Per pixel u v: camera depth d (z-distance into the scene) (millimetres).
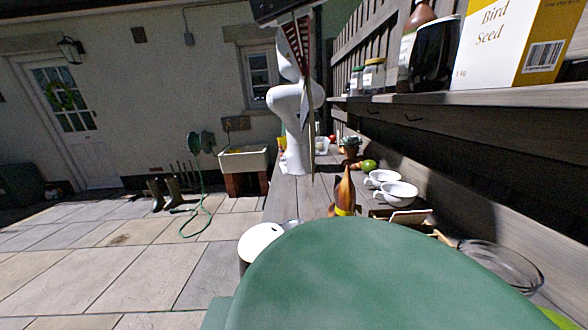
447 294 130
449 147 554
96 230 2003
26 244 1875
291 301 134
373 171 673
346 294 135
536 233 288
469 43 306
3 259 1694
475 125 373
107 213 2336
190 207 2301
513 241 320
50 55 2365
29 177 2755
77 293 1299
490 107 342
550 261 274
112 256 1612
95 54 2275
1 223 2322
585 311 243
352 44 1318
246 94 2622
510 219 323
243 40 2187
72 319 1133
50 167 2862
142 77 2363
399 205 520
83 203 2648
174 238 1770
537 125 278
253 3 292
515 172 391
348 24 1444
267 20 309
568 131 247
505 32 249
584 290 243
